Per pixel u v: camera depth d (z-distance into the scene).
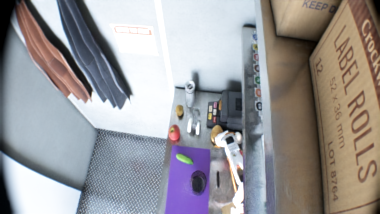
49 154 1.283
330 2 0.231
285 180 0.204
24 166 1.042
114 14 0.781
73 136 1.567
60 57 0.941
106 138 1.963
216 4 0.693
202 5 0.704
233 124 0.973
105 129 1.906
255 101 0.560
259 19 0.320
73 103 1.529
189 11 0.732
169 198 0.879
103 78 1.031
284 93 0.248
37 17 0.814
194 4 0.705
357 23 0.163
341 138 0.177
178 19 0.768
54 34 0.904
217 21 0.751
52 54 0.930
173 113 1.068
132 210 1.689
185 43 0.865
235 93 0.962
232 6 0.690
